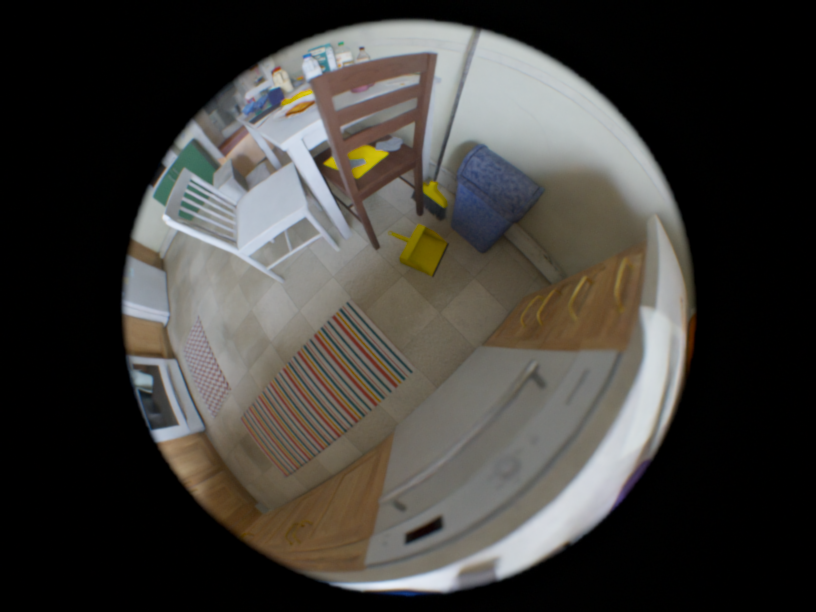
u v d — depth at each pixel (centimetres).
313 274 110.9
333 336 103.5
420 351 101.9
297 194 69.9
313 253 113.5
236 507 52.2
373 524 27.6
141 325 61.0
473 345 101.9
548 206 73.0
